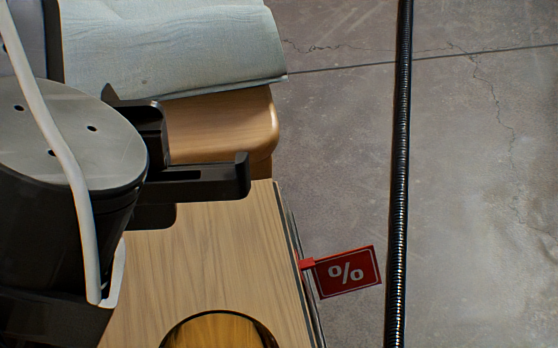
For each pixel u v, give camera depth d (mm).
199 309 832
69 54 944
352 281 891
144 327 821
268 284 849
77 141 357
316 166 1966
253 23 938
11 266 346
